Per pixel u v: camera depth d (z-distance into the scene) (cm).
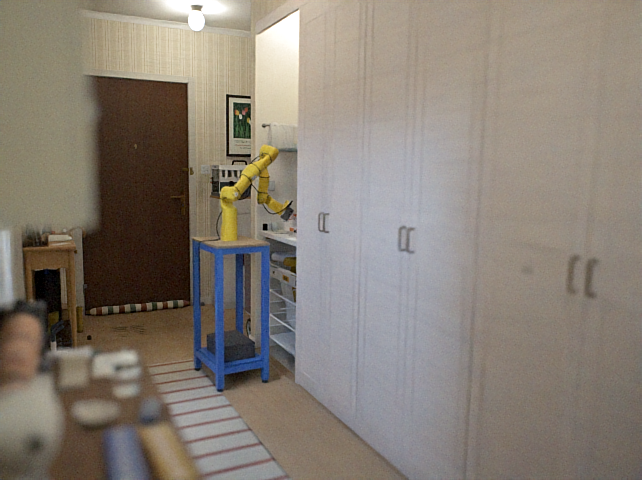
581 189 154.9
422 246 222.0
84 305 491.5
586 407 156.5
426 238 219.4
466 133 196.1
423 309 223.2
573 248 158.1
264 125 388.2
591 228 152.6
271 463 249.6
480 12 187.4
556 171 162.3
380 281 251.4
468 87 194.2
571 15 155.5
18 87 69.2
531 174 170.7
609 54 145.6
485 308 190.8
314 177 308.5
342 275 283.8
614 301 147.3
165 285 520.9
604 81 147.2
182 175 515.4
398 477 240.8
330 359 300.2
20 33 68.5
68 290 428.0
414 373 230.6
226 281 515.6
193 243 350.6
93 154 479.6
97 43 470.4
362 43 256.6
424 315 222.7
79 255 483.5
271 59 389.6
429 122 214.6
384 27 239.8
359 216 265.8
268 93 391.6
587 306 154.8
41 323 141.6
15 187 70.3
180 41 499.9
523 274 175.2
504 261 182.3
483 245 190.8
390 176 240.5
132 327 457.6
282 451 261.3
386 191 243.8
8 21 67.8
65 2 70.3
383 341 251.2
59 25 70.3
